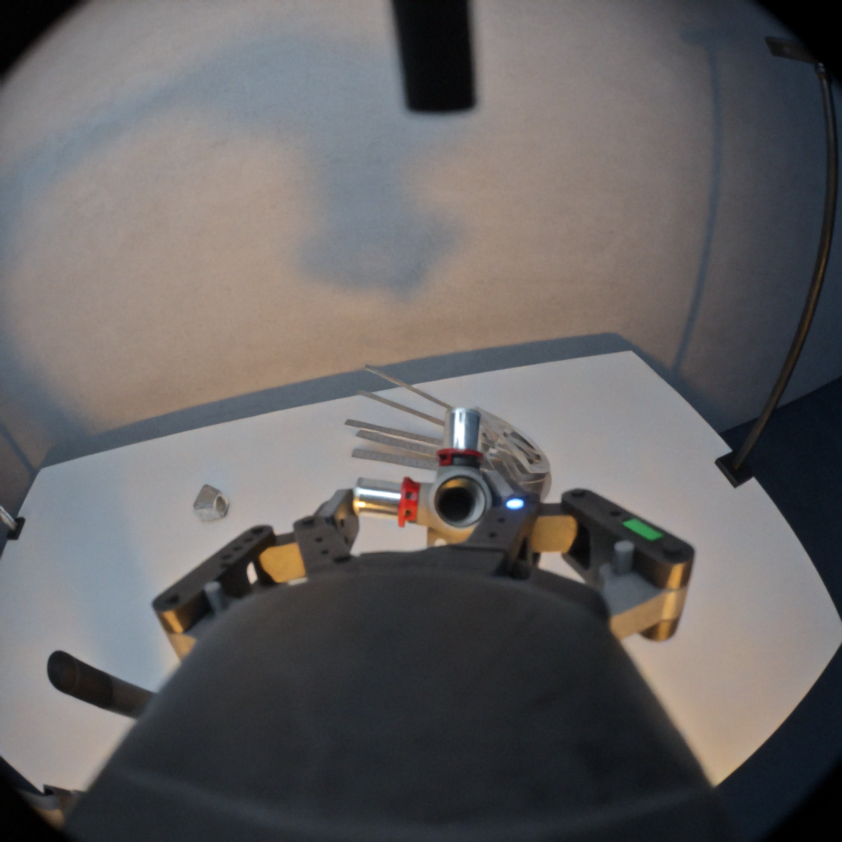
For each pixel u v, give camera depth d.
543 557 0.374
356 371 0.826
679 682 0.227
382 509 0.155
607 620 0.055
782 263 0.801
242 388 0.785
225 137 0.433
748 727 0.147
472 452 0.158
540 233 0.683
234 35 0.286
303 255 0.628
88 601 0.321
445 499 0.167
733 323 0.960
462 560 0.070
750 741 0.132
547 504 0.121
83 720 0.180
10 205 0.279
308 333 0.739
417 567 0.085
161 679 0.262
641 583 0.067
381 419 0.580
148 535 0.421
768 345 1.093
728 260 0.779
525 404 0.580
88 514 0.447
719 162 0.554
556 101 0.480
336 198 0.569
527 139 0.539
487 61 0.416
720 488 0.398
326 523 0.118
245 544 0.104
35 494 0.483
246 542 0.106
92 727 0.178
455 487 0.157
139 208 0.460
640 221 0.682
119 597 0.336
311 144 0.489
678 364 1.033
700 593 0.296
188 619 0.068
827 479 1.024
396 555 0.093
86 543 0.400
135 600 0.337
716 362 1.075
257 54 0.333
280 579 0.114
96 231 0.447
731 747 0.140
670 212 0.667
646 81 0.422
